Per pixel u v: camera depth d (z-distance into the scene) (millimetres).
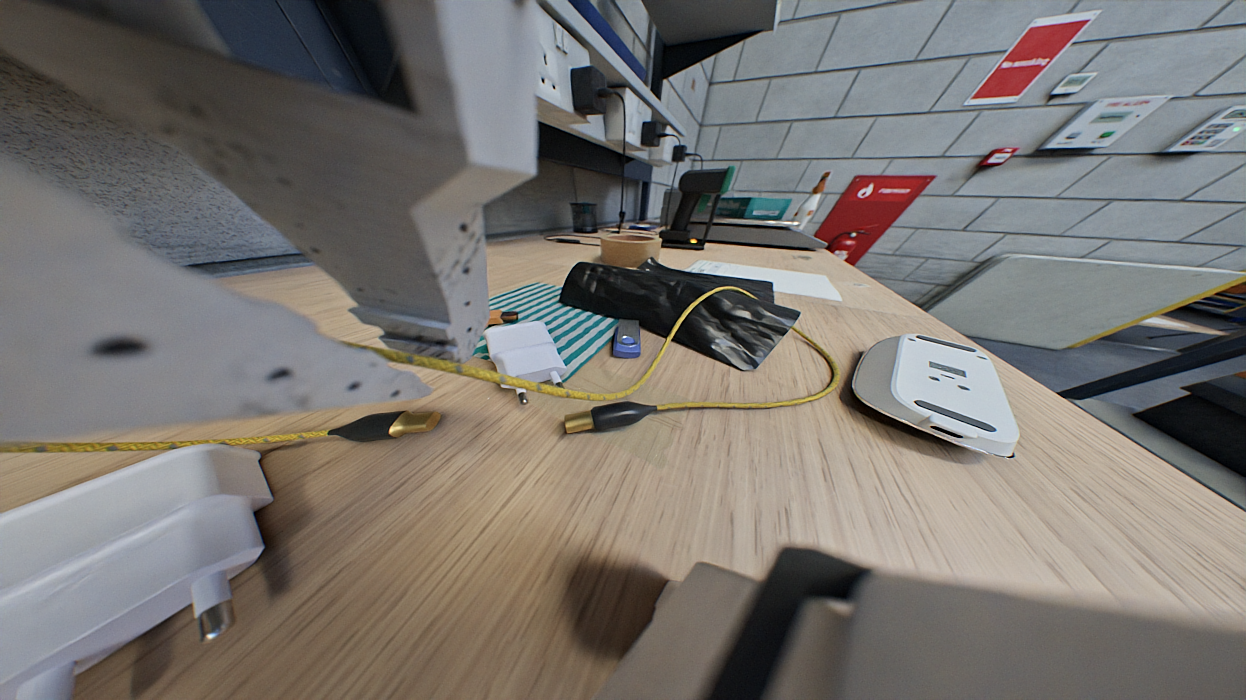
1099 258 1371
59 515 57
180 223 259
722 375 141
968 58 1096
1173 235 1228
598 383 131
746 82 1389
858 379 132
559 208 752
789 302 254
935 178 1384
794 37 1223
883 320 221
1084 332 1552
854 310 241
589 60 350
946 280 1700
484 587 61
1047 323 1589
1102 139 1093
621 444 99
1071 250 1388
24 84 187
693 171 413
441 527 72
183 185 253
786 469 92
